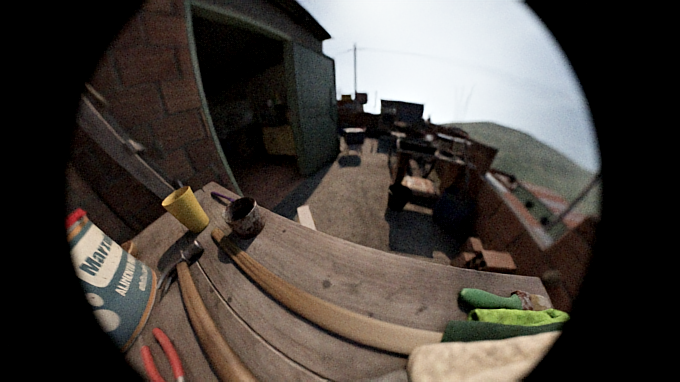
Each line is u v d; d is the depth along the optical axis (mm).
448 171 1341
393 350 74
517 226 394
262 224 238
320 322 108
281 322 109
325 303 128
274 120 1881
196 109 515
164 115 349
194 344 55
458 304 98
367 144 3642
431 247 952
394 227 1199
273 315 115
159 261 131
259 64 1822
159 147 372
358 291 144
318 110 1770
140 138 264
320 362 73
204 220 227
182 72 332
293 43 918
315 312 118
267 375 54
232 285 139
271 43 1201
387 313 115
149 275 89
